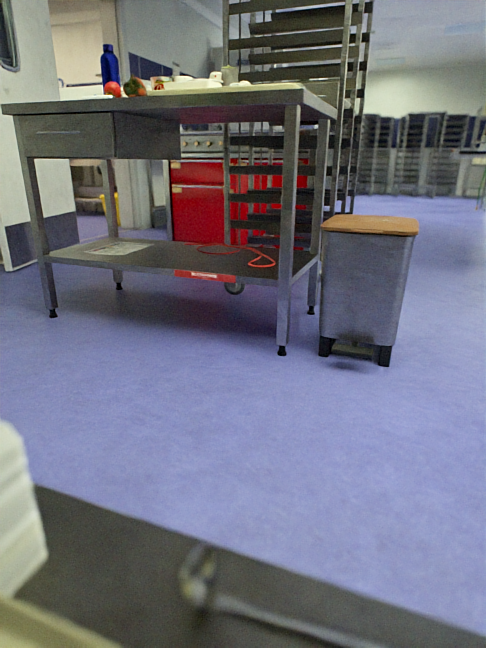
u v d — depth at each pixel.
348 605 0.510
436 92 9.415
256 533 0.854
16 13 2.724
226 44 1.935
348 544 0.830
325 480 0.997
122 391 1.375
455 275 2.818
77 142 1.611
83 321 1.968
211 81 1.424
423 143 8.602
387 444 1.126
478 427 1.201
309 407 1.292
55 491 0.683
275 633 0.480
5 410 1.266
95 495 0.947
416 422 1.222
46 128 1.639
